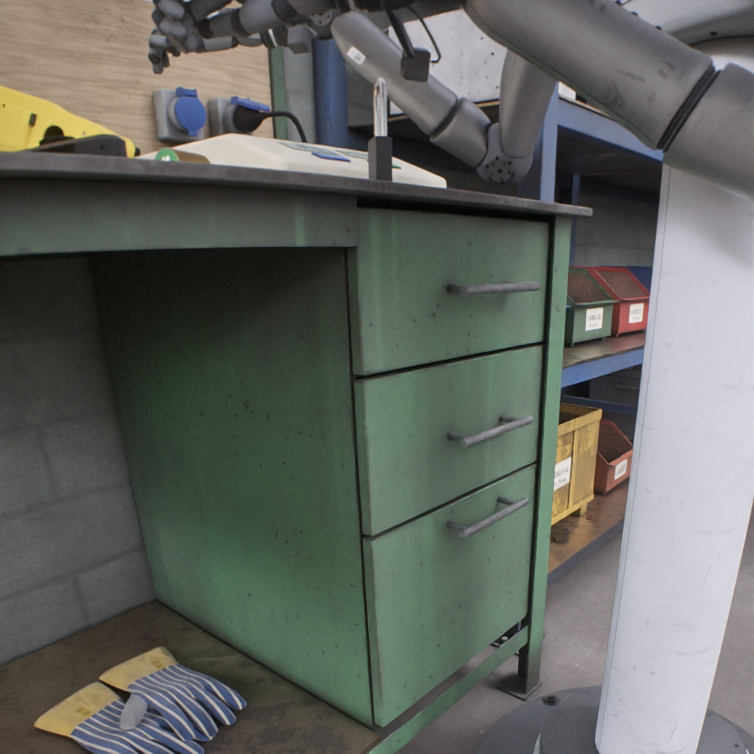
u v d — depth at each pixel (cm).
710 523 71.6
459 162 160.8
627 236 259.8
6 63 81.8
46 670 103.5
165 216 47.7
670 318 65.7
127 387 104.6
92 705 93.3
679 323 65.0
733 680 132.1
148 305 92.3
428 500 86.0
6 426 98.7
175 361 92.6
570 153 161.9
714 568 74.3
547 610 158.6
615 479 196.8
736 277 60.6
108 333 102.9
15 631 107.9
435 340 78.5
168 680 98.8
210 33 49.3
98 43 90.5
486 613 107.3
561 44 42.3
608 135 119.1
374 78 85.6
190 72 103.3
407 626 89.8
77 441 108.8
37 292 97.0
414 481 82.5
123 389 105.8
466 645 104.7
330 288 68.6
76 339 104.0
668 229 63.5
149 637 113.6
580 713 102.1
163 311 90.3
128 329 98.3
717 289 61.6
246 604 103.5
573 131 110.1
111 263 95.2
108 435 113.1
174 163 43.7
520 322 92.6
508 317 89.8
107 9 89.8
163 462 105.1
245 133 109.8
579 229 227.3
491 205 75.4
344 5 44.6
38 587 109.5
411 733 97.4
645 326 181.6
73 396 106.2
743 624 152.3
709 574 74.5
